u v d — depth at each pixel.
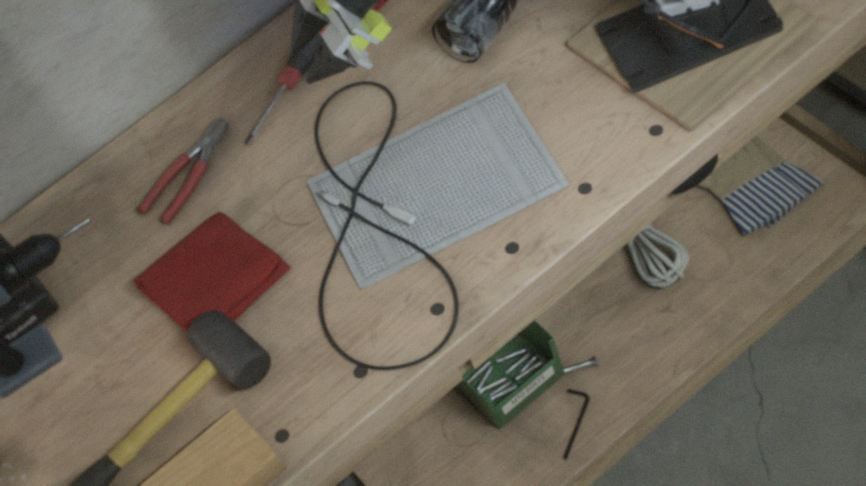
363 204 1.929
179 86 2.165
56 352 1.821
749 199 2.522
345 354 1.806
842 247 2.471
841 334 2.645
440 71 2.027
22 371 1.816
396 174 1.943
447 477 2.398
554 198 1.866
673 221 2.564
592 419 2.394
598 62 1.954
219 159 2.035
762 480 2.530
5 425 1.875
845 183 2.524
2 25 1.915
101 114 2.104
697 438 2.601
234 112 2.076
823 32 1.909
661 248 2.540
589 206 1.847
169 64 2.128
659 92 1.903
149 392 1.850
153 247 1.977
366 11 1.770
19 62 1.965
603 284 2.528
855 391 2.579
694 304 2.465
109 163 2.079
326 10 1.762
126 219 2.015
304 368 1.816
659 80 1.906
